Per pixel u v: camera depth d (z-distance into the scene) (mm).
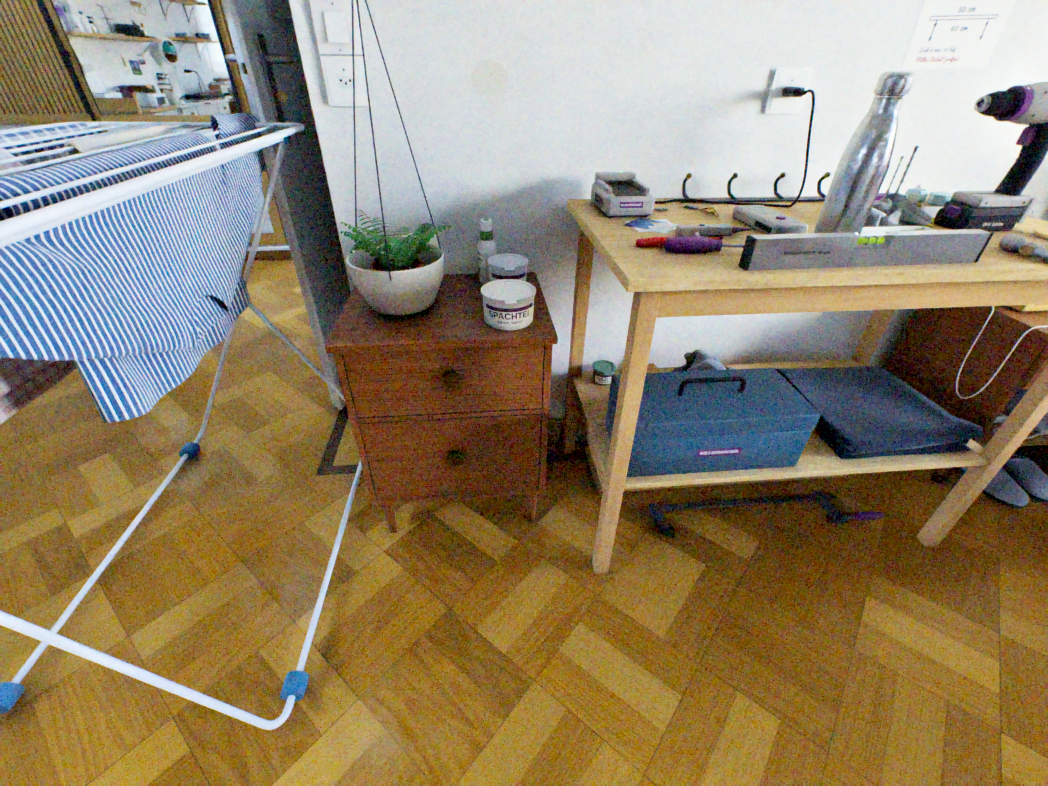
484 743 889
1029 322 1181
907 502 1395
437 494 1184
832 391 1266
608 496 1022
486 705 942
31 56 2401
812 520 1336
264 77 1187
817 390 1263
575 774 851
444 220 1168
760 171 1174
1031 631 1077
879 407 1218
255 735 896
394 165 1087
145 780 838
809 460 1089
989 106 825
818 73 1064
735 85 1061
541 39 979
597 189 1050
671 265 765
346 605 1113
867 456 1088
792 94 1043
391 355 945
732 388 1060
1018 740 901
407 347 925
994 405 1256
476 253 1223
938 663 1017
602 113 1067
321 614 1094
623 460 963
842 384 1291
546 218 1189
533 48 986
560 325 1368
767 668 1005
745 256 742
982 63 1084
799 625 1083
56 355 565
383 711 931
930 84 1099
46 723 909
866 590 1158
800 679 987
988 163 1283
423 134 1057
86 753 870
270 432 1632
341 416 1710
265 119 1197
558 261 1257
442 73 996
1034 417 1010
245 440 1596
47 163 677
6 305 508
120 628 1063
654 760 869
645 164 1139
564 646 1039
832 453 1110
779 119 1110
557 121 1068
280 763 860
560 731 906
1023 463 1443
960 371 1333
